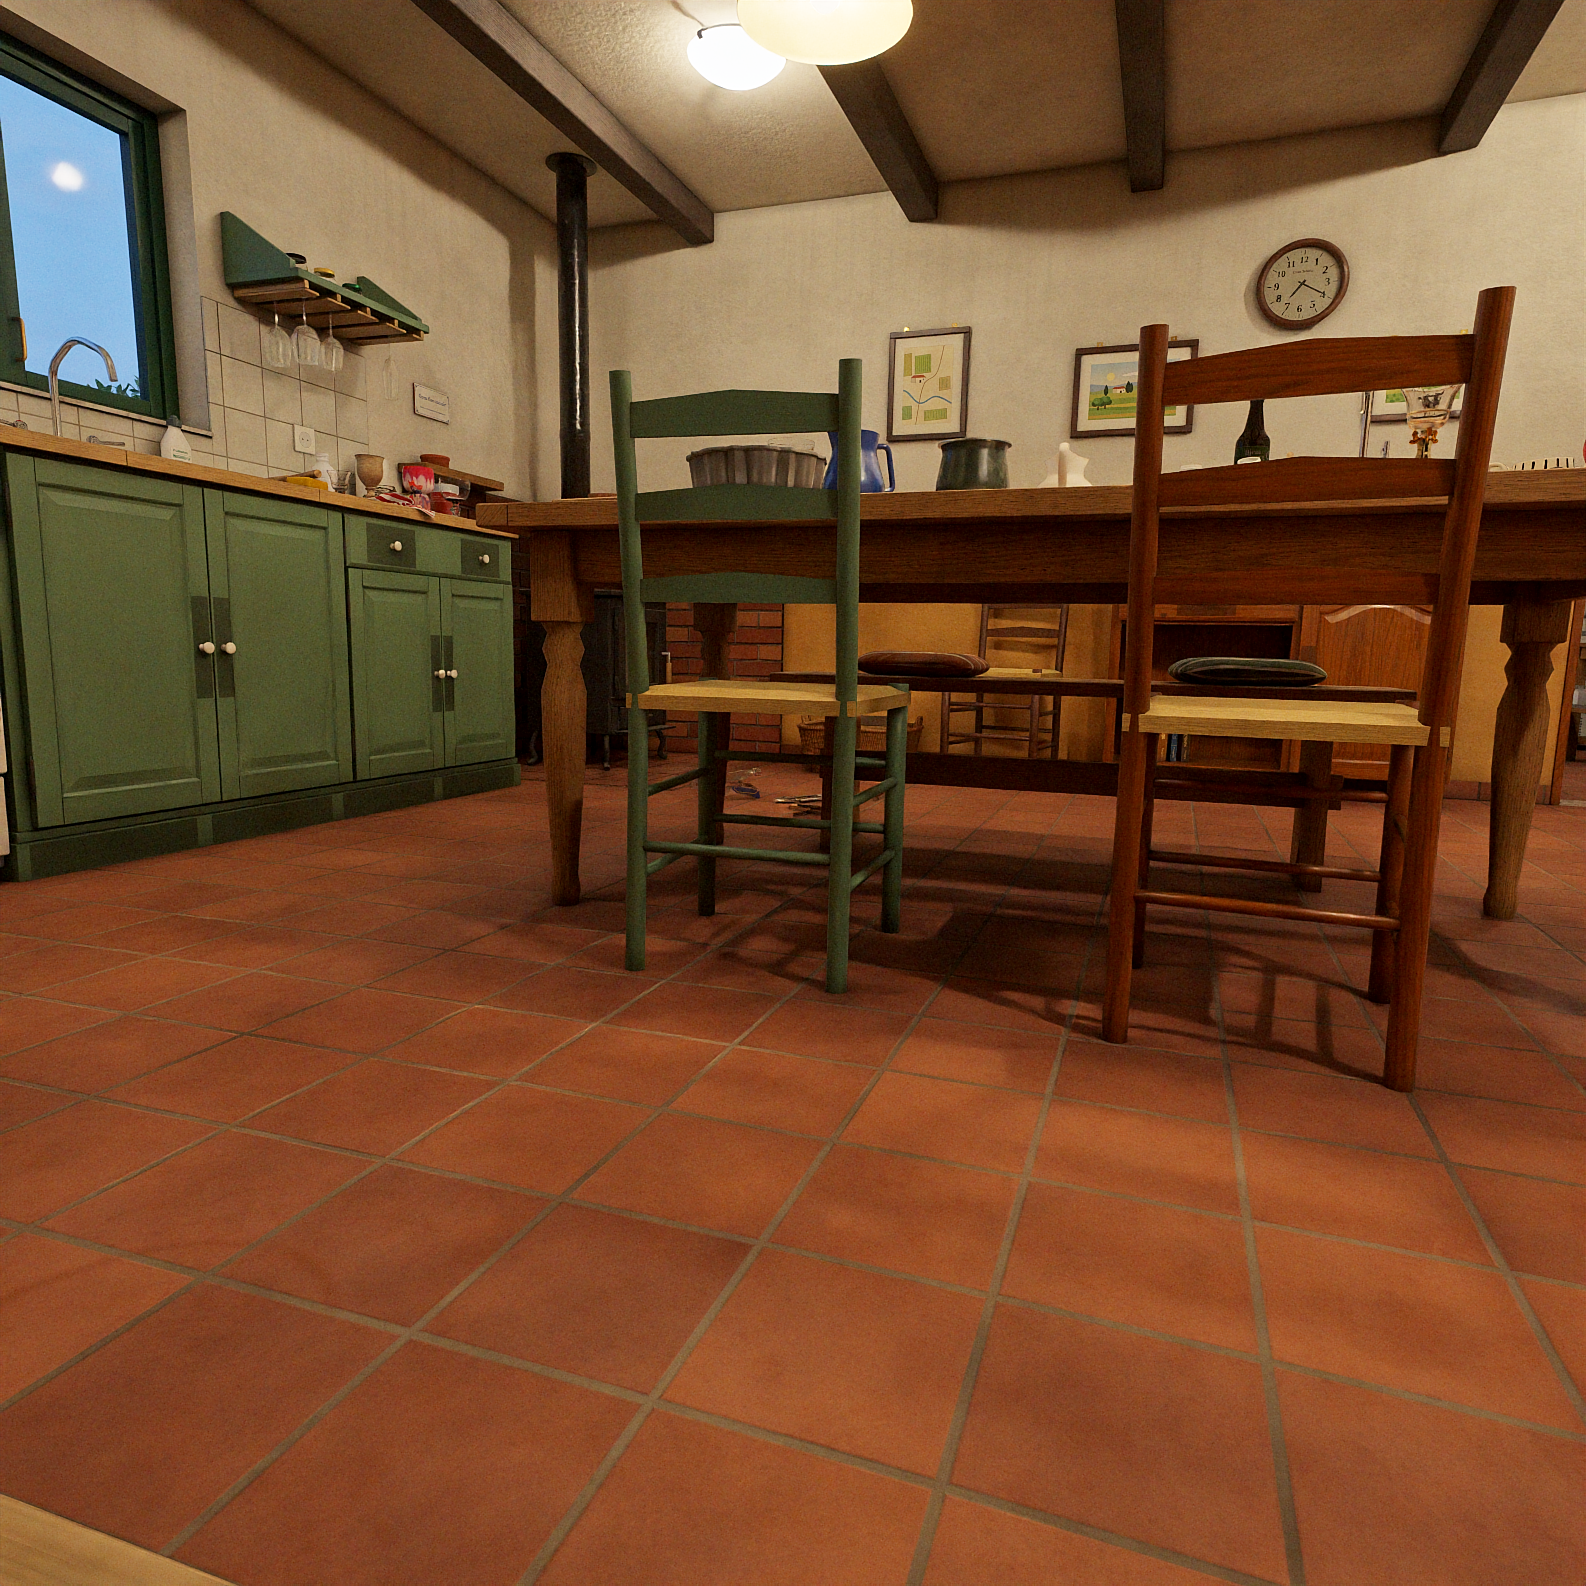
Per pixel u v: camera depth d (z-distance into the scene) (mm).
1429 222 3721
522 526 1865
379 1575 578
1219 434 4020
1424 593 1180
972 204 4219
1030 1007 1504
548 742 1968
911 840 2803
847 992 1550
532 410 4667
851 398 1395
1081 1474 656
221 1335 769
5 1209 933
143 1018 1392
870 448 2014
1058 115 3701
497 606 3520
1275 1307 828
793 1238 904
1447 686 1186
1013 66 3403
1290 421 3935
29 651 2105
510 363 4497
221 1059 1262
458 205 4129
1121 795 1344
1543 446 3688
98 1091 1171
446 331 4105
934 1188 993
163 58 2959
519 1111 1136
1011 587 2368
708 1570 583
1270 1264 886
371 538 2952
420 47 3386
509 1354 752
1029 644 4352
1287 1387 739
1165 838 2924
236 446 3231
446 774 3346
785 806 3354
